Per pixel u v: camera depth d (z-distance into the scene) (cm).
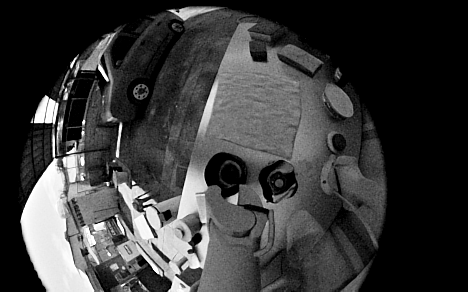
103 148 346.4
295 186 20.4
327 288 8.0
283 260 24.7
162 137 167.6
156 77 146.1
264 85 21.4
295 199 26.5
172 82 130.4
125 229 451.9
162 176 186.8
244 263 8.3
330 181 16.4
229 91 28.2
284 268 21.4
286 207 28.6
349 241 8.7
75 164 527.2
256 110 26.2
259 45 11.8
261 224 10.8
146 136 192.4
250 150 31.3
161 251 268.1
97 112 235.7
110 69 61.8
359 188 5.6
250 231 11.0
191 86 116.7
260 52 13.9
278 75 17.3
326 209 20.3
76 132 204.0
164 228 223.3
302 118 19.3
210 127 35.7
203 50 82.6
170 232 214.3
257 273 7.8
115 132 306.9
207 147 38.9
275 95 21.1
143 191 238.2
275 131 25.2
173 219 135.8
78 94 115.7
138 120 201.6
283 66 14.2
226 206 13.9
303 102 16.9
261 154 29.8
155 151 184.4
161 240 247.5
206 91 109.0
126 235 480.1
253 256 9.1
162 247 256.4
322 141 17.5
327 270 12.6
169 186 182.7
